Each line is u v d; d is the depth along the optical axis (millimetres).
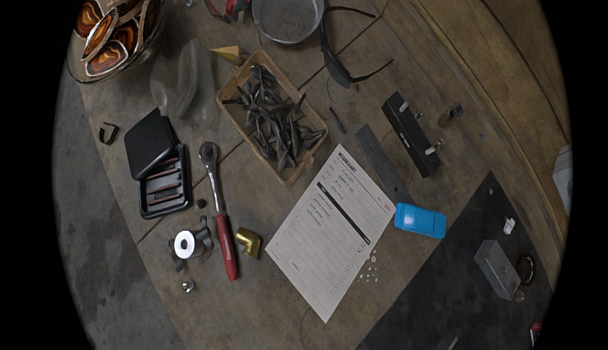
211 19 481
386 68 484
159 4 425
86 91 436
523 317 402
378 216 425
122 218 1220
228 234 391
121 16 388
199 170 422
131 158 399
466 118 453
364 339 384
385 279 407
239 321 381
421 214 392
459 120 472
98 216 1210
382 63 485
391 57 489
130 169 392
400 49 495
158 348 1112
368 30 498
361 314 394
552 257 392
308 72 471
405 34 481
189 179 412
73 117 1304
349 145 448
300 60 475
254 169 429
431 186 443
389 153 450
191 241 357
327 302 394
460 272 413
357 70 479
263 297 390
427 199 438
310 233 413
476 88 422
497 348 390
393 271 410
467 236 426
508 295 377
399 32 492
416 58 490
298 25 477
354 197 429
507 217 438
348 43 491
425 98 477
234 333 376
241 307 385
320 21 454
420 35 449
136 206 403
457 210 438
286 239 408
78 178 1238
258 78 446
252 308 386
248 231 394
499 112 406
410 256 417
